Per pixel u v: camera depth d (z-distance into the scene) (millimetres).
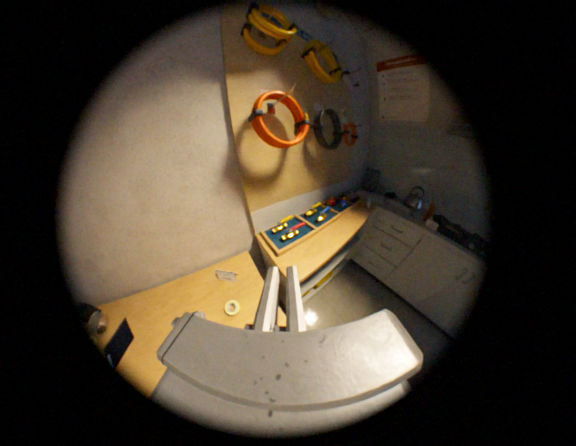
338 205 628
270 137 270
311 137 439
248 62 162
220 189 369
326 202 716
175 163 246
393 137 579
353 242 839
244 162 354
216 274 418
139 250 250
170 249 337
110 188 126
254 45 113
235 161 353
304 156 470
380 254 721
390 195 726
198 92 171
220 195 379
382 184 898
